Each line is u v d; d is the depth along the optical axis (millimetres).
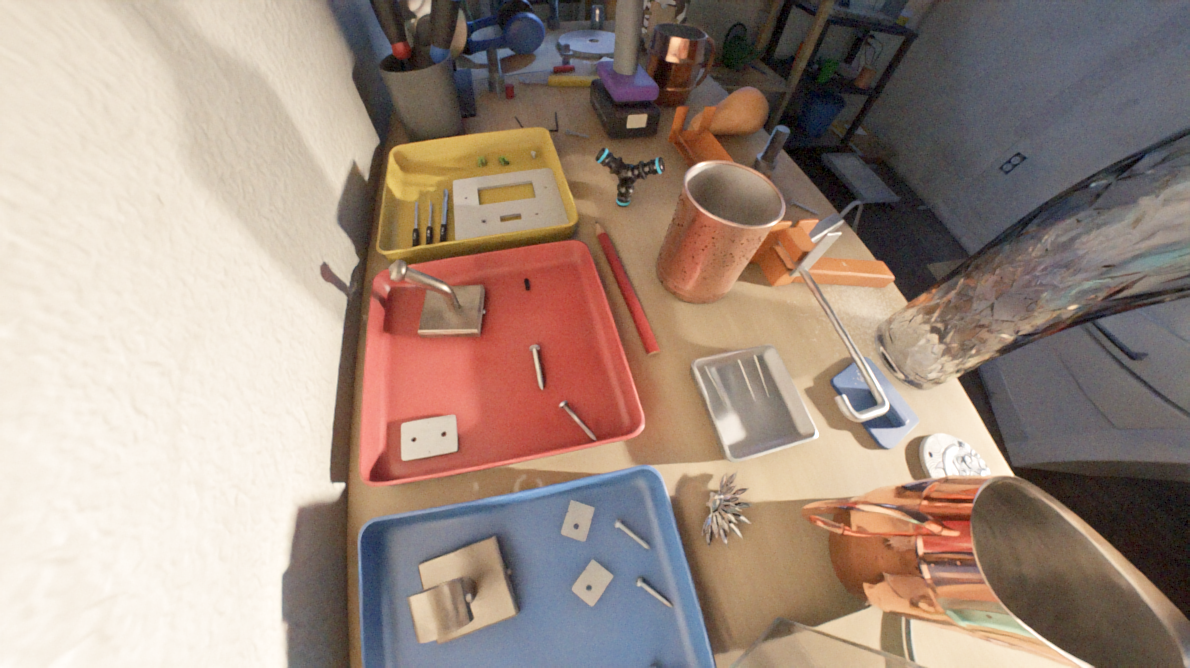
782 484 248
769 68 1497
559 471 254
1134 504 923
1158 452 727
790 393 274
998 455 251
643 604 209
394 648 192
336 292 284
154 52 124
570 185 415
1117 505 919
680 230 277
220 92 165
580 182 418
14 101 85
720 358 287
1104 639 119
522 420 270
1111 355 801
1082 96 1056
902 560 158
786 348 307
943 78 1433
